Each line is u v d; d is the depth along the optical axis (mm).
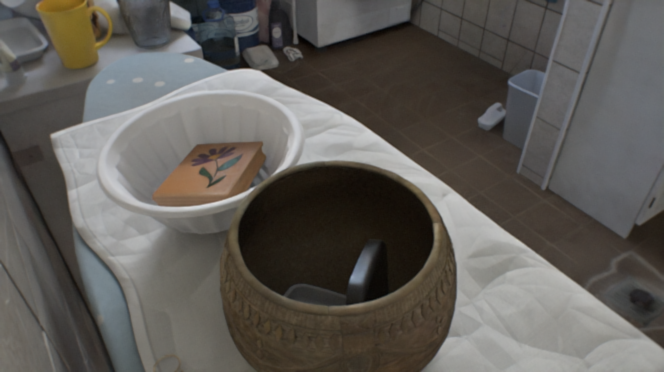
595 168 1674
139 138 490
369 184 392
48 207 912
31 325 376
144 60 753
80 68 843
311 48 2741
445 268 311
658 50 1380
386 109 2280
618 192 1635
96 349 864
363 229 429
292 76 2513
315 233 431
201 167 472
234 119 522
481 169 1955
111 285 441
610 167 1627
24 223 610
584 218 1750
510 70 2499
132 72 726
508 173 1936
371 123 2197
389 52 2697
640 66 1435
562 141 1741
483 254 451
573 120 1678
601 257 1619
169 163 515
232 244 317
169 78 712
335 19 2612
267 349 302
